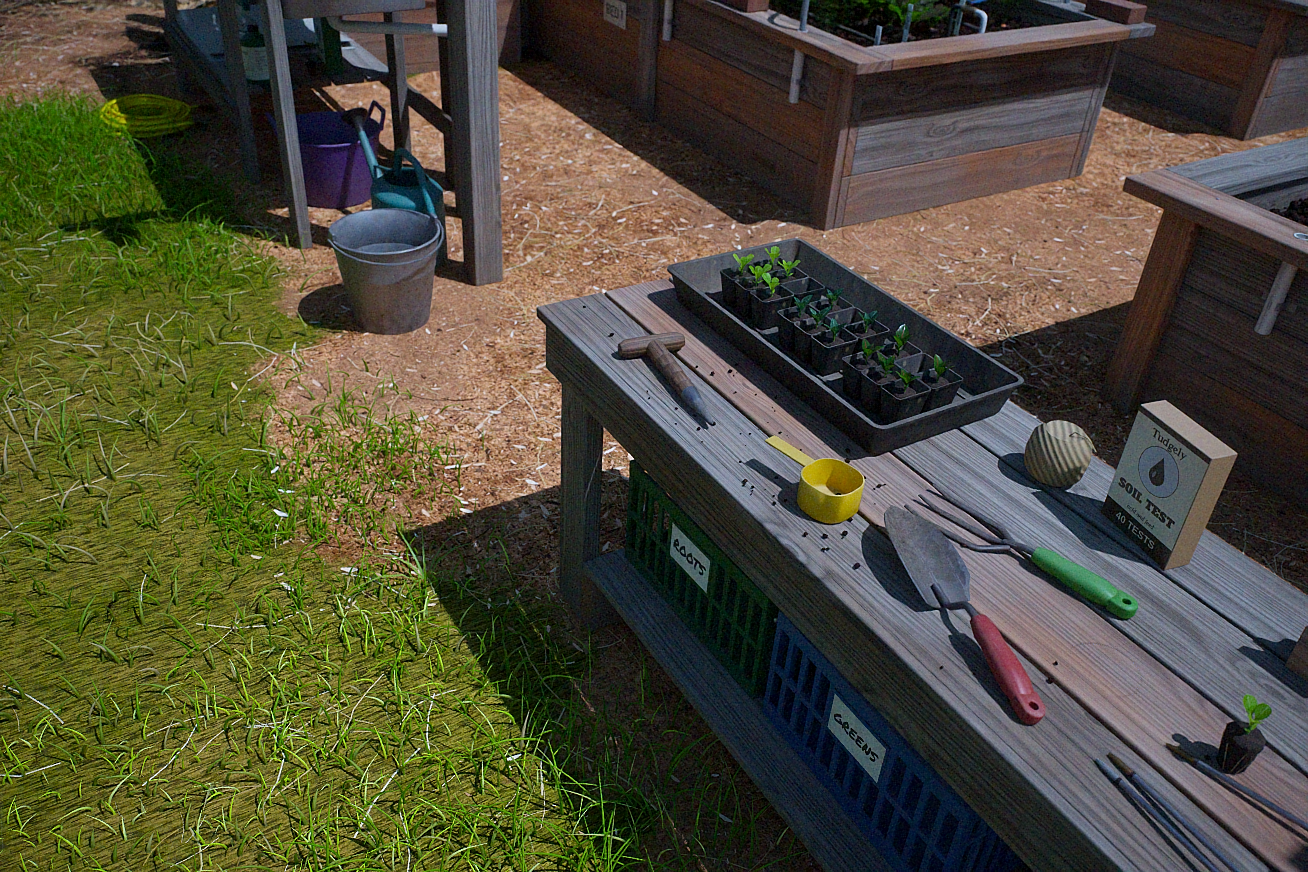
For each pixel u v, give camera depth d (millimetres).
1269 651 1228
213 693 1816
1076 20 4007
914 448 1522
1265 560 2347
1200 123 4916
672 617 1885
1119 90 5239
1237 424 2595
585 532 1957
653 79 4385
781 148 3815
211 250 3211
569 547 2025
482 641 1975
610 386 1636
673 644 1832
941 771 1187
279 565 2116
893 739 1423
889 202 3764
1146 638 1233
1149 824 1024
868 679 1262
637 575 1969
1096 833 1013
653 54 4325
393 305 2859
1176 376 2703
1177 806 1043
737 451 1490
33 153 3734
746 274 1825
